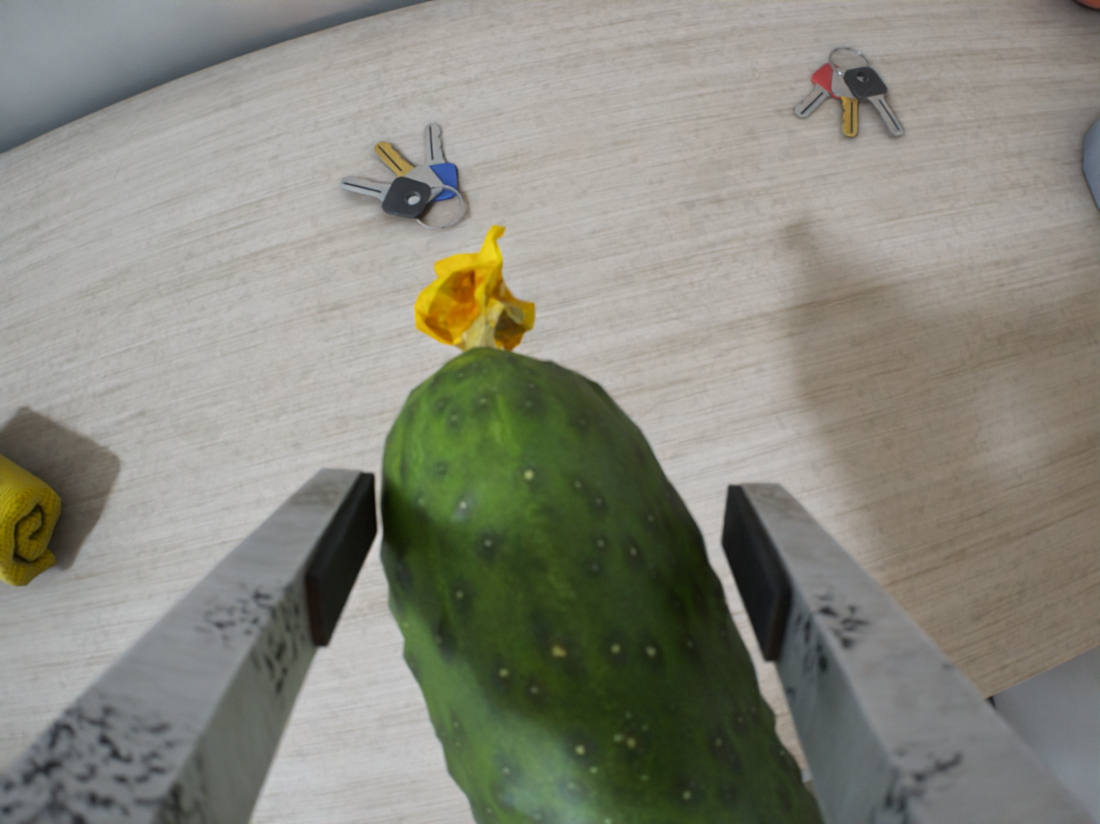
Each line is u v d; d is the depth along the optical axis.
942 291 0.308
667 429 0.296
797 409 0.296
